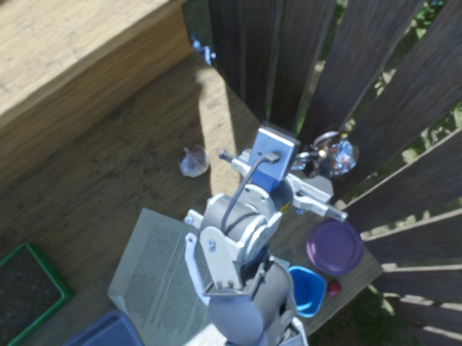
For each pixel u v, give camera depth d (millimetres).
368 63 616
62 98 648
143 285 700
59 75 402
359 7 548
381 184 858
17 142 661
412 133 636
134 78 740
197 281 437
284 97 1016
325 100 826
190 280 701
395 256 1074
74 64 404
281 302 435
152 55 718
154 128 772
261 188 446
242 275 431
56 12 418
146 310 690
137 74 736
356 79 675
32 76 400
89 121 756
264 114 1262
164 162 755
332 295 692
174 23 684
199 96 787
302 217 726
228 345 422
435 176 660
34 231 727
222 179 745
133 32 424
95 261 712
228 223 400
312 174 1381
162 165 754
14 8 421
